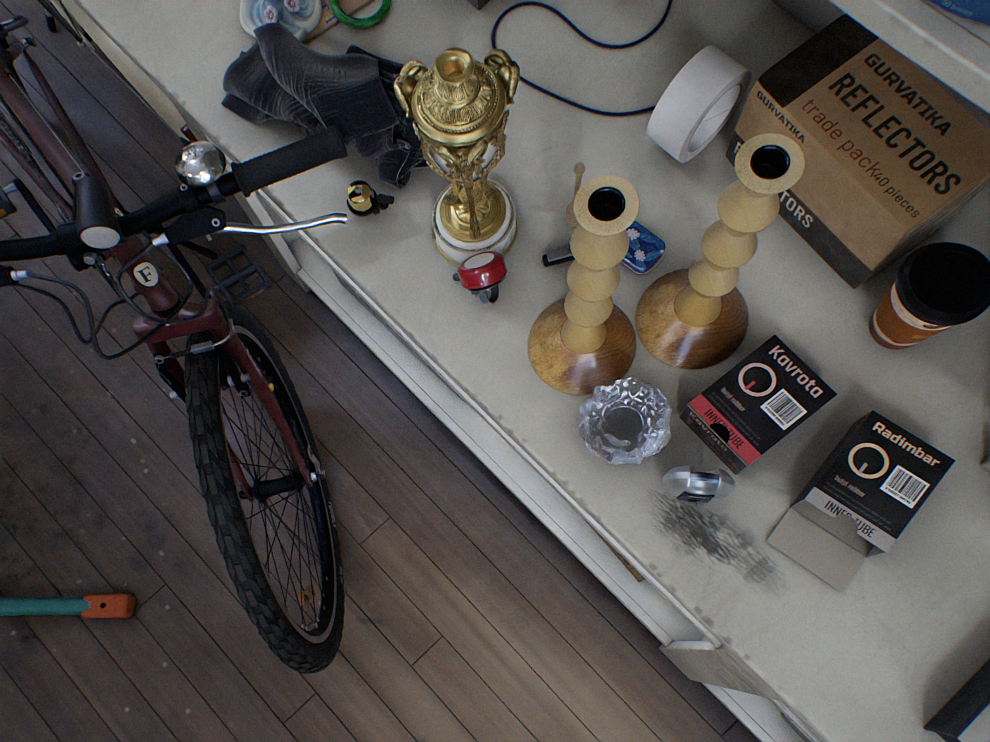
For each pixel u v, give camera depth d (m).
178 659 1.719
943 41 0.562
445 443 1.766
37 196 1.986
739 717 1.501
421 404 1.790
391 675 1.671
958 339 0.893
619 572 1.575
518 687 1.643
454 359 0.941
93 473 1.825
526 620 1.670
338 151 0.891
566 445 0.907
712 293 0.807
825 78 0.830
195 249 1.849
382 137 0.937
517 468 1.637
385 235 0.982
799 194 0.887
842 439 0.873
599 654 1.643
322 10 1.050
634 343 0.921
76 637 1.749
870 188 0.801
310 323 1.856
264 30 0.939
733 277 0.798
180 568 1.760
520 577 1.689
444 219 0.935
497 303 0.951
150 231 1.630
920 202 0.794
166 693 1.706
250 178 0.889
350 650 1.689
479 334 0.945
